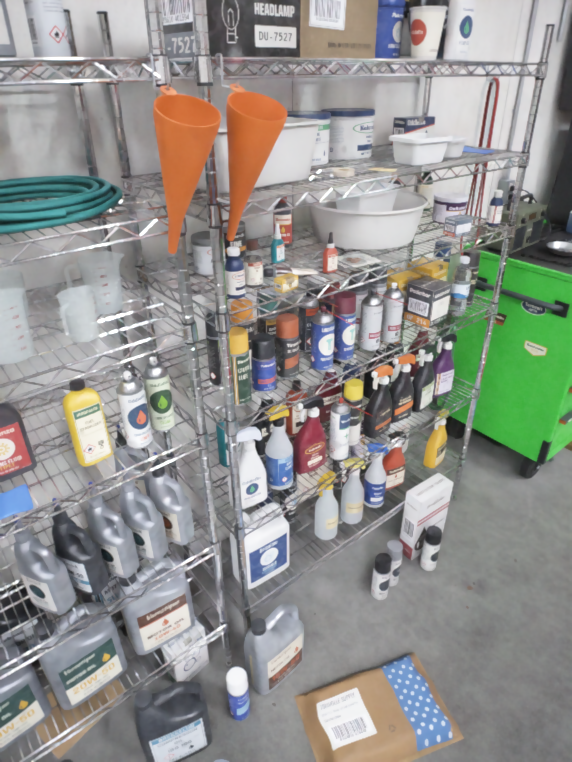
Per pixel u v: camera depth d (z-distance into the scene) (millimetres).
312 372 2160
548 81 2403
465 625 1890
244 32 971
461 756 1520
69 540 1230
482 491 2494
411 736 1524
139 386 1145
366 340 1596
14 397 919
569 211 2593
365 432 1850
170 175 849
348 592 2018
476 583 2046
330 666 1764
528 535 2254
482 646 1819
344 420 1665
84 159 1281
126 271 1470
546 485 2524
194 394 1190
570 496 2457
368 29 1197
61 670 1319
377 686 1648
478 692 1681
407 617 1921
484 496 2464
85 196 945
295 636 1651
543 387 2233
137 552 1393
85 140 1213
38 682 1332
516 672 1736
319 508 1864
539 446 2344
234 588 2037
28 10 893
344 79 1676
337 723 1555
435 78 1932
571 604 1957
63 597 1235
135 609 1438
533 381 2261
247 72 1458
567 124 2662
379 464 1978
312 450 1656
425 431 2912
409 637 1852
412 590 2022
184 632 1599
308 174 1249
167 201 905
